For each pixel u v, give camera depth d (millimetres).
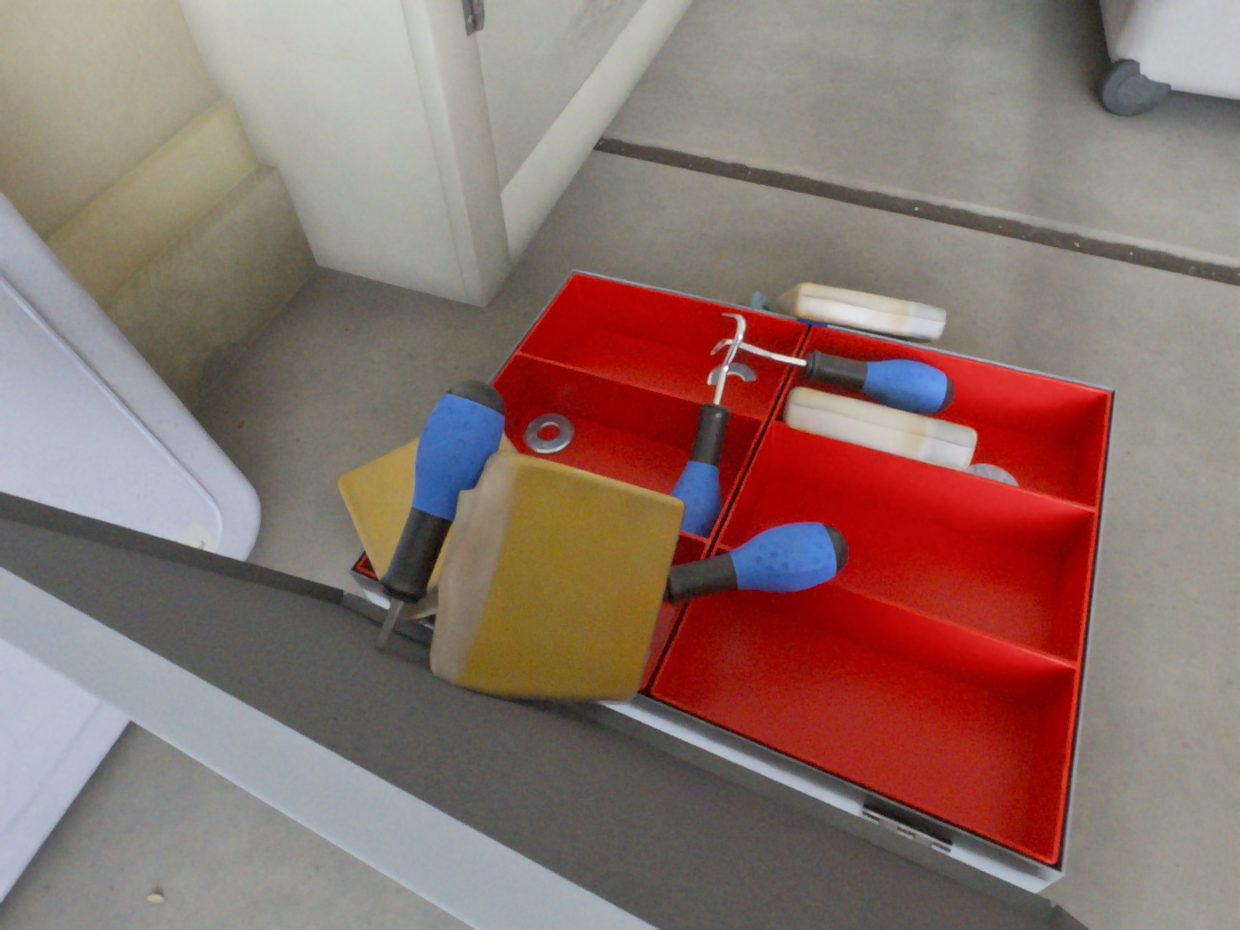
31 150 530
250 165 706
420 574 379
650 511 426
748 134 941
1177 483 631
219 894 463
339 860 474
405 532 382
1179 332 733
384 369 717
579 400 647
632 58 971
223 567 424
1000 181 879
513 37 663
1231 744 507
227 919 455
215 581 379
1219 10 834
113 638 161
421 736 227
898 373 573
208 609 293
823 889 238
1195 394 687
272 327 752
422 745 216
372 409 689
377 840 132
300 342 740
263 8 581
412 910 457
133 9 572
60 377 427
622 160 911
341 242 764
